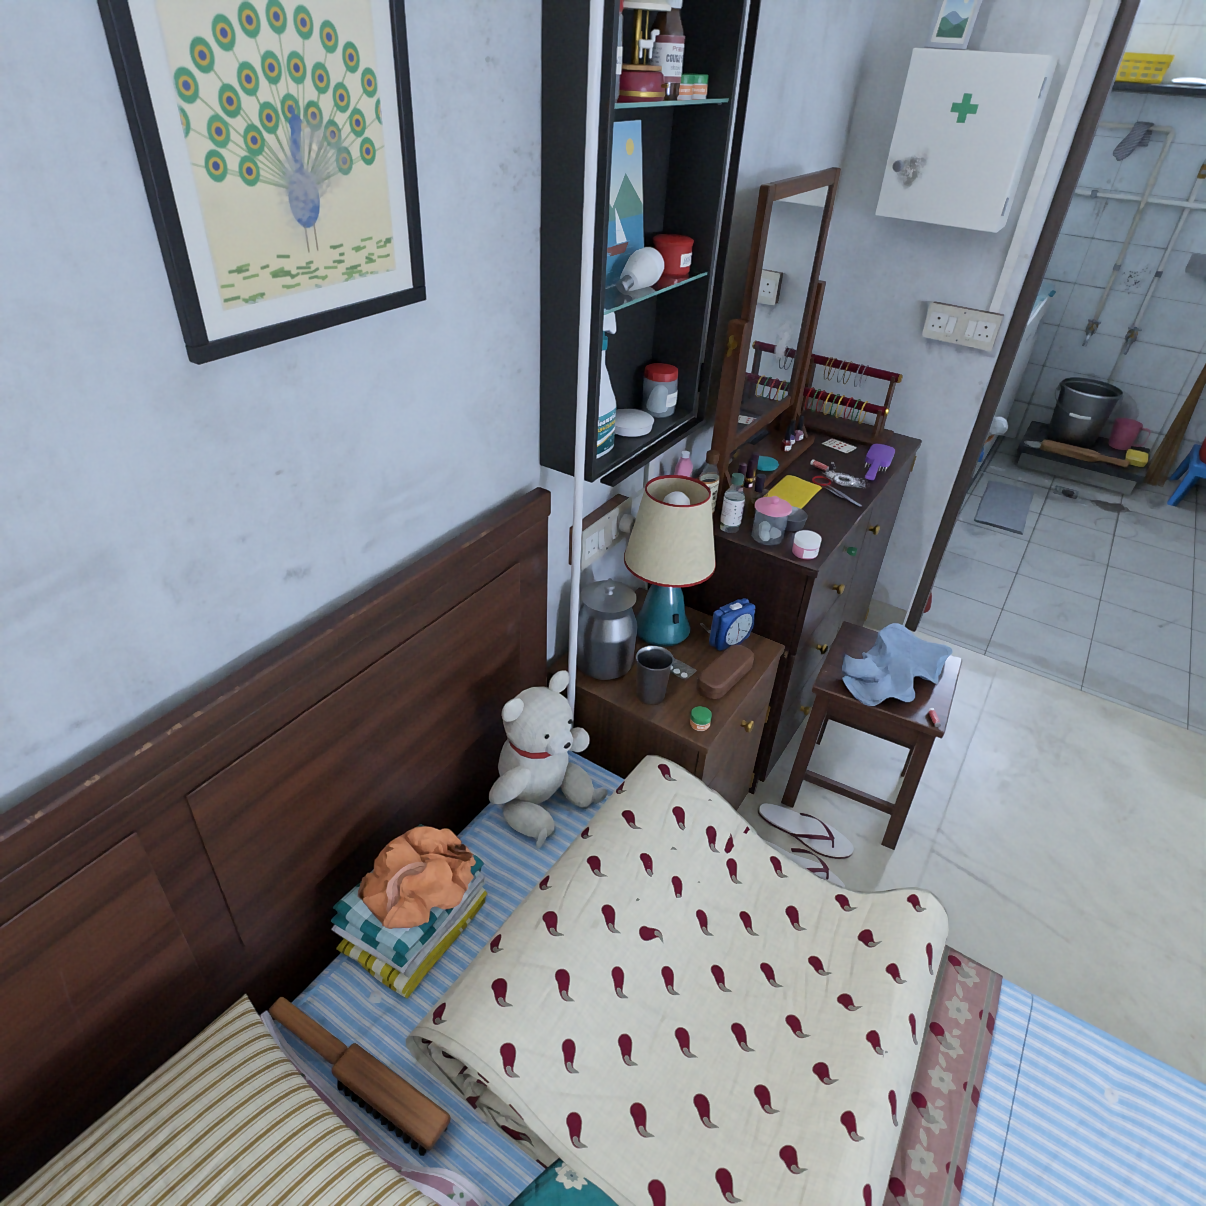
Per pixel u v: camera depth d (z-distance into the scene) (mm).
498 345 1184
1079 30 1763
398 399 1049
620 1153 948
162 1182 760
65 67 619
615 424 1470
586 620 1575
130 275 713
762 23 1509
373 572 1128
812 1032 1095
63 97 624
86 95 637
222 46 700
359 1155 816
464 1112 1043
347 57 804
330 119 813
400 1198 788
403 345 1023
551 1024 1025
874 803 1966
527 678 1538
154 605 851
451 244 1031
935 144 1901
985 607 2900
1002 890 1915
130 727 880
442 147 962
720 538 1779
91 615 795
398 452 1085
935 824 2070
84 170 654
